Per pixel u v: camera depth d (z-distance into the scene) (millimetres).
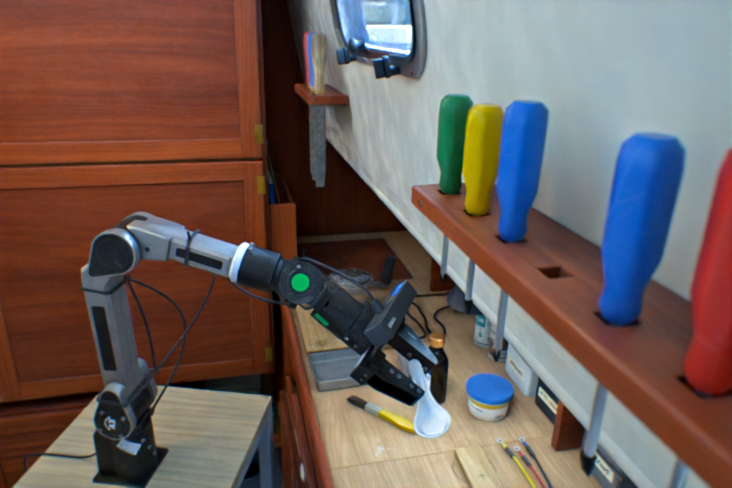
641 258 261
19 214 1327
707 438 205
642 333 273
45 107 1259
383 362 751
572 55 362
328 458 992
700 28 260
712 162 273
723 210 205
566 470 978
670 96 289
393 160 903
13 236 1342
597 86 345
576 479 960
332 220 2037
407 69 690
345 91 1158
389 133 884
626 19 306
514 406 1140
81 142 1298
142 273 1445
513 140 360
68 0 1197
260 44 1325
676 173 248
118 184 1349
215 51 1297
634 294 273
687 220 299
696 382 230
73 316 1444
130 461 917
